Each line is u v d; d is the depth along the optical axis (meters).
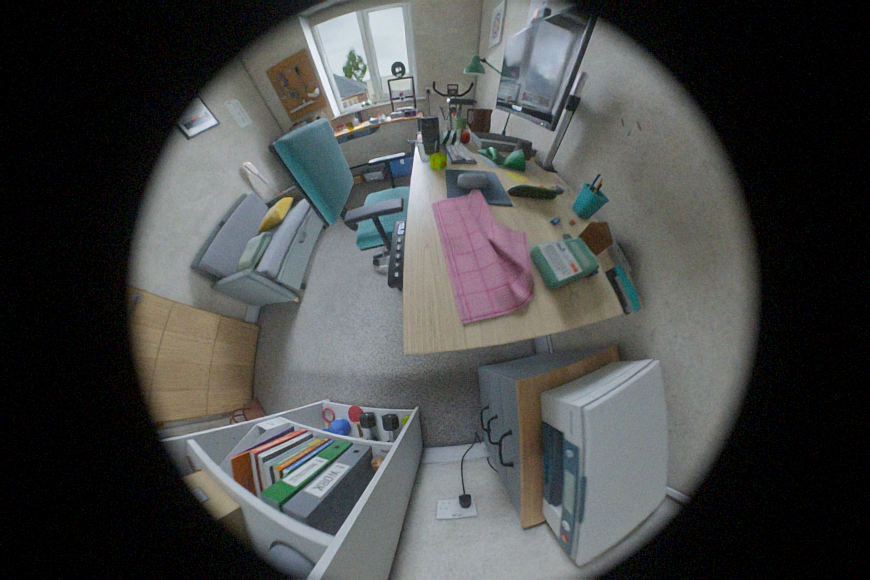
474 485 0.374
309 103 0.686
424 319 0.249
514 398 0.345
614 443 0.120
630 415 0.134
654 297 0.217
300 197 1.016
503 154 0.538
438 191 0.384
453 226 0.318
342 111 1.020
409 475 0.379
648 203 0.185
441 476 0.447
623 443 0.115
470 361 0.896
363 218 0.443
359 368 0.873
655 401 0.130
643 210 0.206
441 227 0.321
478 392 0.822
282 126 0.783
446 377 0.862
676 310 0.154
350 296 1.066
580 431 0.158
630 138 0.152
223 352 0.531
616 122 0.162
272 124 0.667
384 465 0.265
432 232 0.319
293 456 0.218
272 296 0.824
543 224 0.338
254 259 0.669
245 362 0.714
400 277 0.307
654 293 0.216
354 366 0.876
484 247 0.280
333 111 0.911
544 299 0.259
